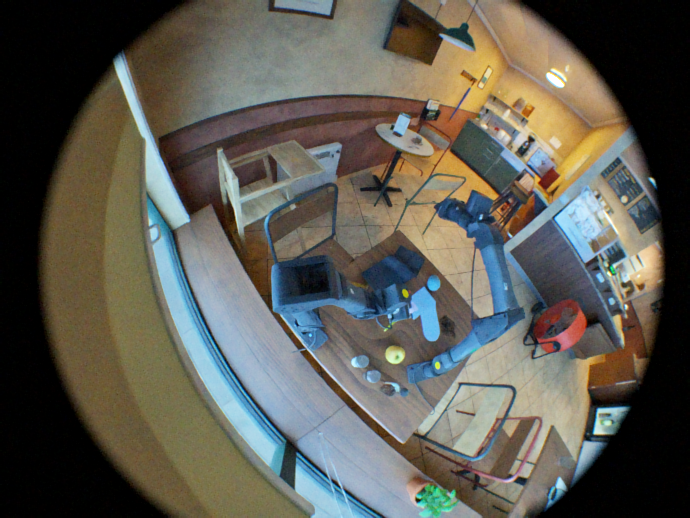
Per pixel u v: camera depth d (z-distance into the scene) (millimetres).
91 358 62
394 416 609
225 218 1353
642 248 1298
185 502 51
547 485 414
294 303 340
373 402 626
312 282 403
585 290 1474
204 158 933
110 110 167
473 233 510
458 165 3343
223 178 1035
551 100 1687
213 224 940
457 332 831
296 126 1231
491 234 444
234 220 1569
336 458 571
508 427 1239
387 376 684
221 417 189
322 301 351
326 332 720
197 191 1082
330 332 723
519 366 1604
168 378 151
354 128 1633
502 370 1548
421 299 865
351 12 615
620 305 1035
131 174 266
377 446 624
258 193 912
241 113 884
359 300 482
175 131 669
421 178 1864
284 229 943
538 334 1605
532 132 2318
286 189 1051
